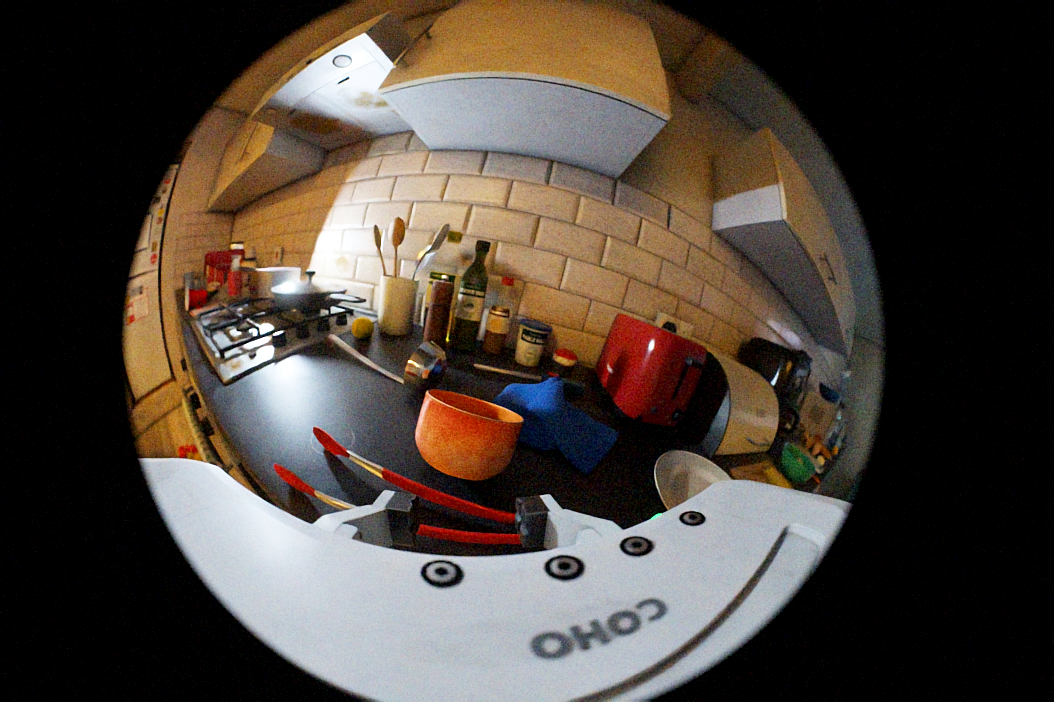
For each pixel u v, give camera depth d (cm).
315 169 49.8
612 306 59.5
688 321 56.6
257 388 18.7
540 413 30.1
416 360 28.5
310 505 10.6
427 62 15.4
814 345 40.5
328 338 36.5
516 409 32.5
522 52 14.0
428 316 43.3
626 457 27.3
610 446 27.5
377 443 21.0
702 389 35.3
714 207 42.5
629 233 52.1
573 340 63.5
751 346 45.4
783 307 44.4
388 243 60.7
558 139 37.3
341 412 23.2
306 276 67.6
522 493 19.7
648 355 32.9
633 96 15.6
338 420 21.7
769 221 20.5
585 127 29.5
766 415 26.2
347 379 30.2
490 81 19.8
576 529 5.4
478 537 12.5
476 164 50.7
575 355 51.9
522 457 25.0
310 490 10.7
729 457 26.7
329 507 11.5
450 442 15.9
